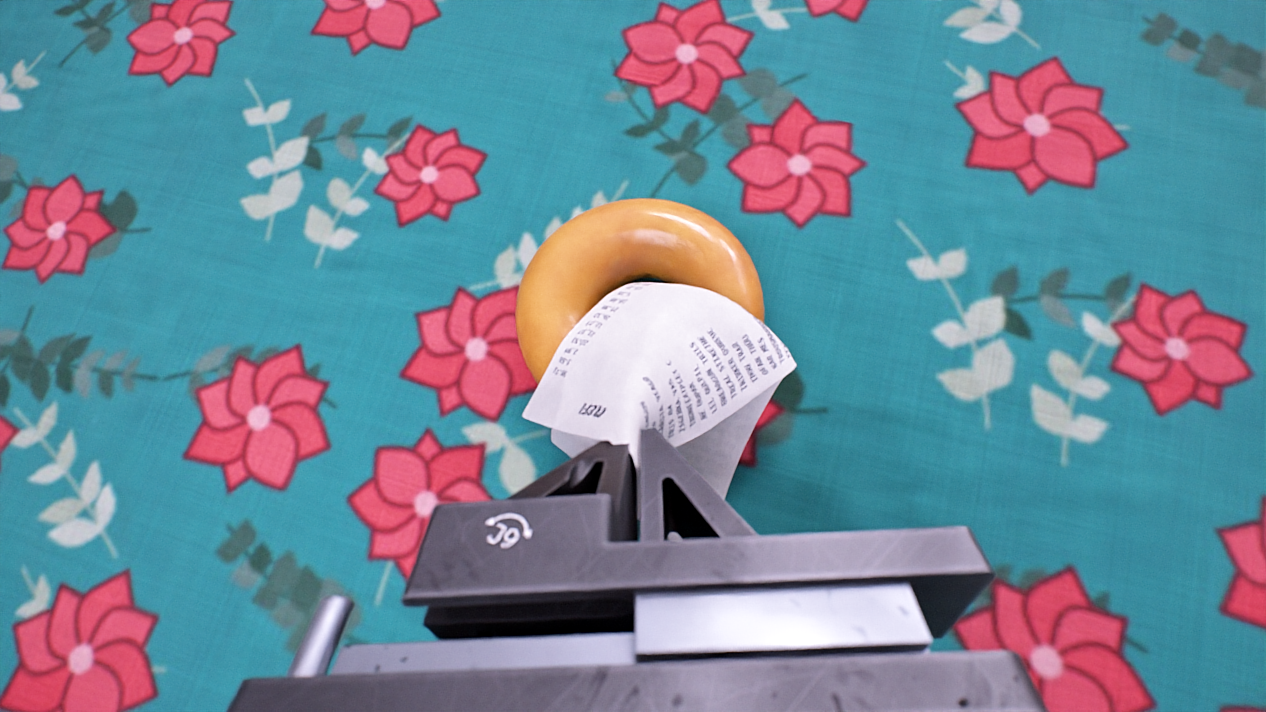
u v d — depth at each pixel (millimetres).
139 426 202
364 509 189
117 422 203
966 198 197
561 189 210
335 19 236
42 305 216
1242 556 166
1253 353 178
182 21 242
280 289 210
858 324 190
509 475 188
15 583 193
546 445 189
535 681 64
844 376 187
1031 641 165
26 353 212
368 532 187
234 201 220
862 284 193
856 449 181
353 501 190
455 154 217
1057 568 169
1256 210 189
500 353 198
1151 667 162
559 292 172
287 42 235
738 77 215
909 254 194
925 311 190
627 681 63
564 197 209
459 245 208
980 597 169
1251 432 173
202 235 218
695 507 110
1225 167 193
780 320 193
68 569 192
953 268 192
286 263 212
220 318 209
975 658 62
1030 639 165
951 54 210
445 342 200
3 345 214
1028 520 173
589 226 175
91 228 222
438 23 232
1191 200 191
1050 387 181
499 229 209
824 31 217
